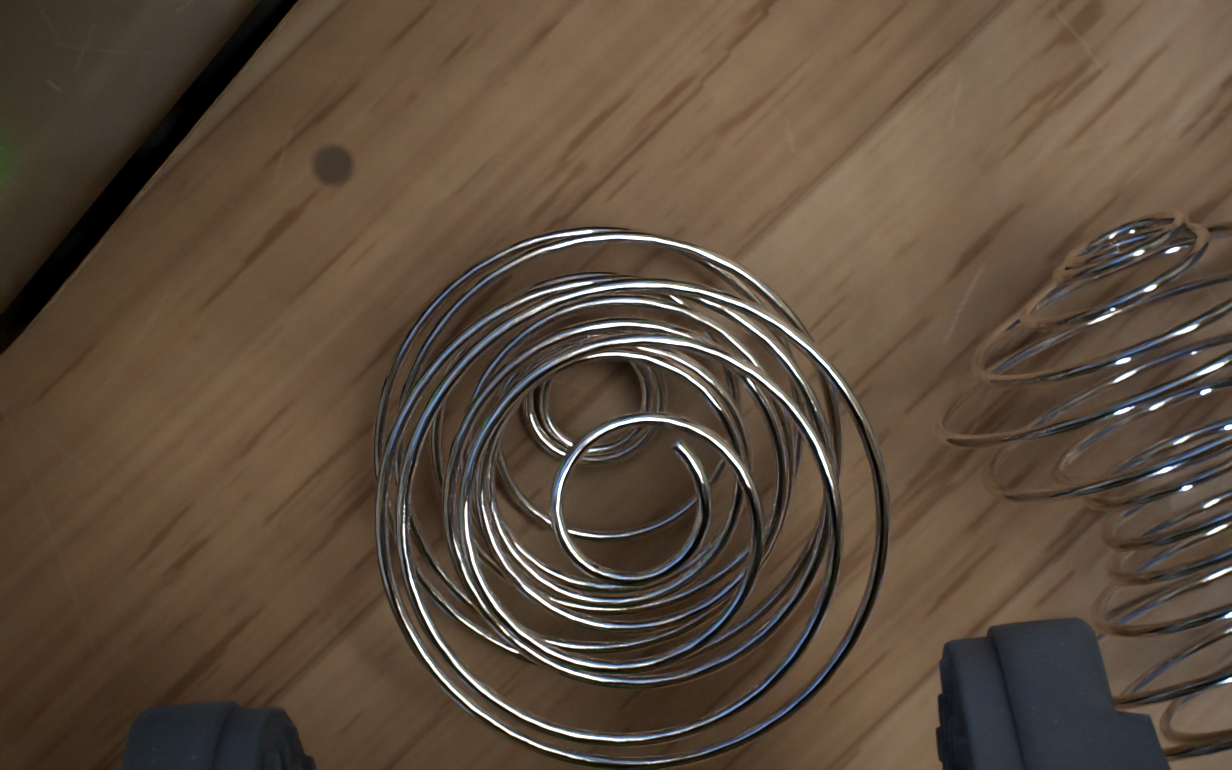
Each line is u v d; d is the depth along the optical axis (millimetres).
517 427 295
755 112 292
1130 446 299
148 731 213
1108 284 296
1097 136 294
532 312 249
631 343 249
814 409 259
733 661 264
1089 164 294
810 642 253
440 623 298
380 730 299
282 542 296
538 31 289
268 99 289
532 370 249
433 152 291
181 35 243
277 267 291
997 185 294
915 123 293
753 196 293
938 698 220
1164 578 268
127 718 298
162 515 295
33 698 297
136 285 291
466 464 249
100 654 296
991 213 295
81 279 290
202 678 297
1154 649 302
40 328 291
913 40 291
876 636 301
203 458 294
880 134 293
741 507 269
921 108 293
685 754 259
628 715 300
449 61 289
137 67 243
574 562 247
